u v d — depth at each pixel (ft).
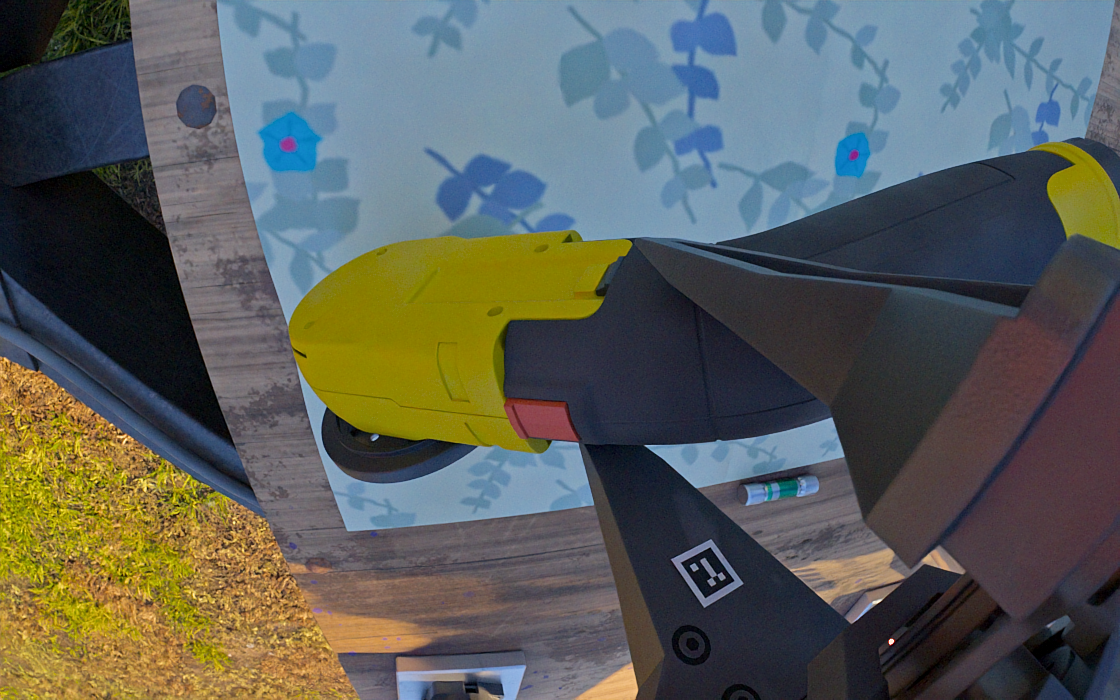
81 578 3.240
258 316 0.667
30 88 0.753
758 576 0.375
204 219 0.584
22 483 2.689
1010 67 0.708
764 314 0.247
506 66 0.582
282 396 0.737
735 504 1.111
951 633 0.196
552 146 0.643
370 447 0.533
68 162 0.861
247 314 0.661
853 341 0.200
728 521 0.406
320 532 0.894
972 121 0.749
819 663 0.223
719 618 0.341
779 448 1.042
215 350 0.674
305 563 0.928
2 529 2.818
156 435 0.980
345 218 0.629
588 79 0.610
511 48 0.572
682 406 0.353
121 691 4.221
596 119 0.637
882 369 0.172
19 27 0.740
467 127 0.608
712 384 0.342
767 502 1.138
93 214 1.052
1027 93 0.741
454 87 0.581
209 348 0.671
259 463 0.788
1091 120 0.806
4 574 3.002
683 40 0.606
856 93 0.686
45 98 0.777
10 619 3.349
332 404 0.503
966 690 0.169
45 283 0.835
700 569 0.366
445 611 1.094
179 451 1.016
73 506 2.898
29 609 3.328
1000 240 0.330
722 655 0.321
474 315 0.415
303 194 0.601
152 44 0.464
